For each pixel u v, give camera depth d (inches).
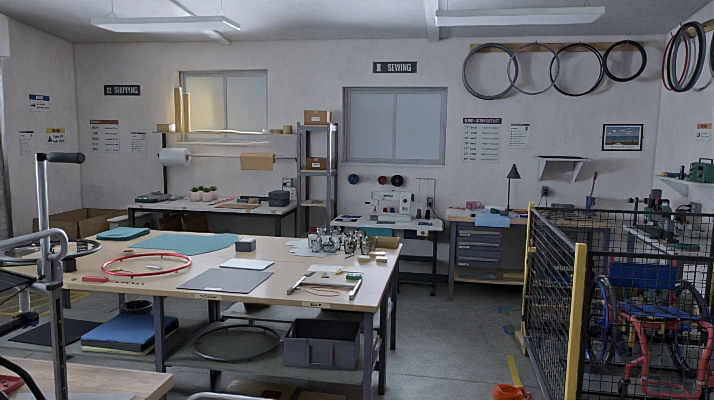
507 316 193.32
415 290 223.21
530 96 218.60
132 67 248.51
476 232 202.96
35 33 229.27
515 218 199.84
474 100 222.79
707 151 170.25
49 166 240.36
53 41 239.82
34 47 229.02
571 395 94.61
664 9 180.31
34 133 230.89
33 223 220.31
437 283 234.08
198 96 251.92
